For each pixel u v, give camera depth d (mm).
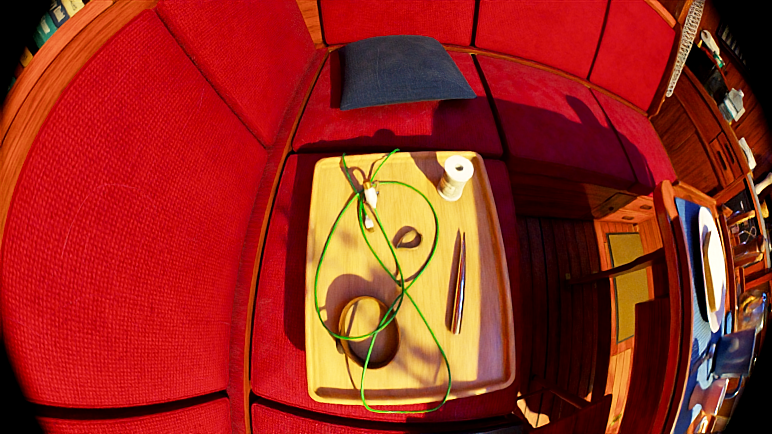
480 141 519
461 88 493
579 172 508
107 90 105
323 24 644
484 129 531
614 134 539
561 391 460
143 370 157
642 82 480
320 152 561
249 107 422
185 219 278
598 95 620
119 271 155
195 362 262
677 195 130
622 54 439
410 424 337
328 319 325
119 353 127
